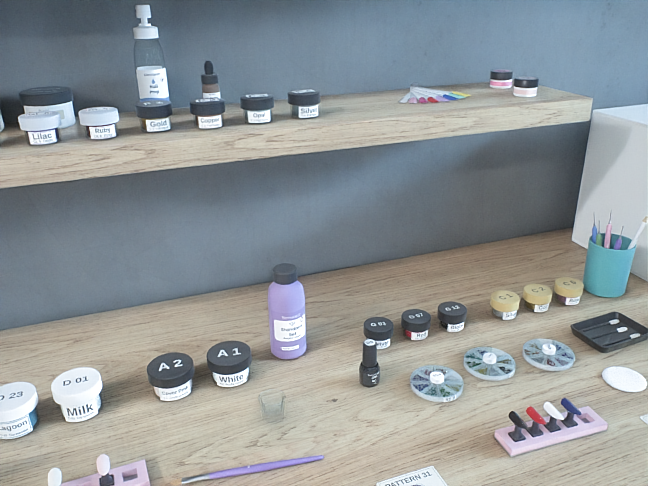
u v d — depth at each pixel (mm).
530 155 1191
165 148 742
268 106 804
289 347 850
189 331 935
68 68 852
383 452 693
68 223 933
